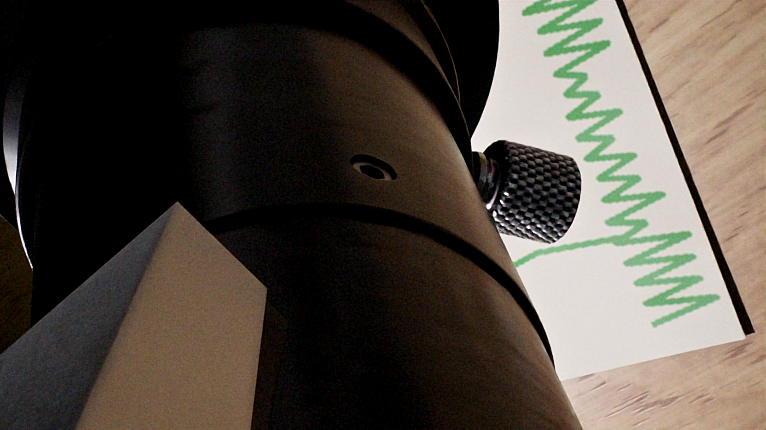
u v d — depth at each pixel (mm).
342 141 91
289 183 86
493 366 75
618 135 368
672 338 376
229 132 91
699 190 363
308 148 89
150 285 57
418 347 74
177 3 107
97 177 95
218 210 84
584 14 363
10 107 120
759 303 364
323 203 84
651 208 369
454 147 105
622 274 378
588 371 392
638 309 379
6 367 64
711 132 357
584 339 390
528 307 90
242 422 55
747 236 360
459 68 146
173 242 62
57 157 104
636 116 364
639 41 359
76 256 89
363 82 101
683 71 356
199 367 55
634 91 362
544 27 369
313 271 78
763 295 363
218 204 84
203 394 54
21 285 1580
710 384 377
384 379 71
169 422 50
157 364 52
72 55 109
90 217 91
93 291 63
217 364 57
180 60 102
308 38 105
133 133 96
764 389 370
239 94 96
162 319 55
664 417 386
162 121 95
